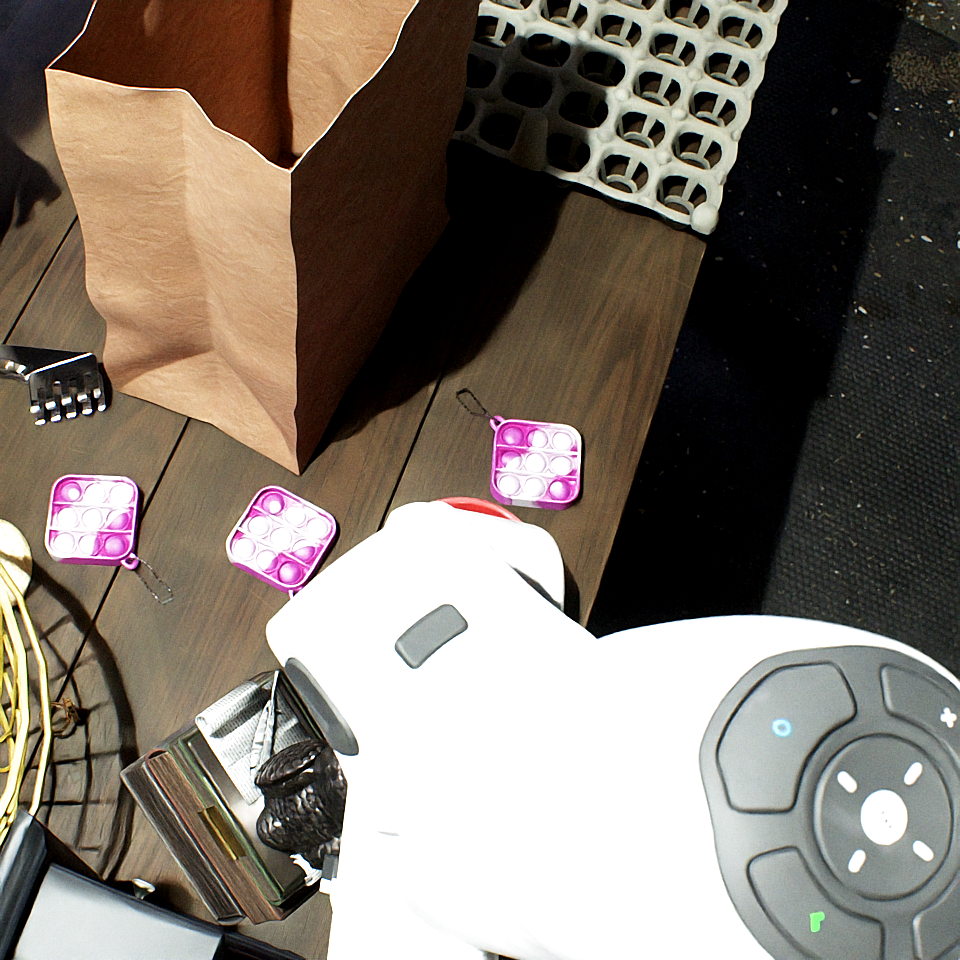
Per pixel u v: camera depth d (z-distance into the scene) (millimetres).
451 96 914
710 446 1921
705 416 1940
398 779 364
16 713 853
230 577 972
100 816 889
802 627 279
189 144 756
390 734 368
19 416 1007
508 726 325
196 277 871
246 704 570
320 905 881
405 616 382
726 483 1899
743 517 1879
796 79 2237
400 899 393
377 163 822
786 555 1861
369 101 756
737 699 264
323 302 860
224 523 989
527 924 313
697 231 1100
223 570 973
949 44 2321
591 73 1195
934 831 259
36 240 1074
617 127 1153
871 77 2261
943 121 2237
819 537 1878
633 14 1198
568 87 1152
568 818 283
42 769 751
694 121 1148
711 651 279
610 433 1051
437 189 1049
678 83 1211
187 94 718
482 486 1022
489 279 1100
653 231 1137
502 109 1136
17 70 1147
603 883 274
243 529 976
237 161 716
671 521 1866
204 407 1009
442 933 392
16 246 1070
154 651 942
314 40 988
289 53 1015
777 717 260
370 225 879
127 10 778
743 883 248
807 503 1898
